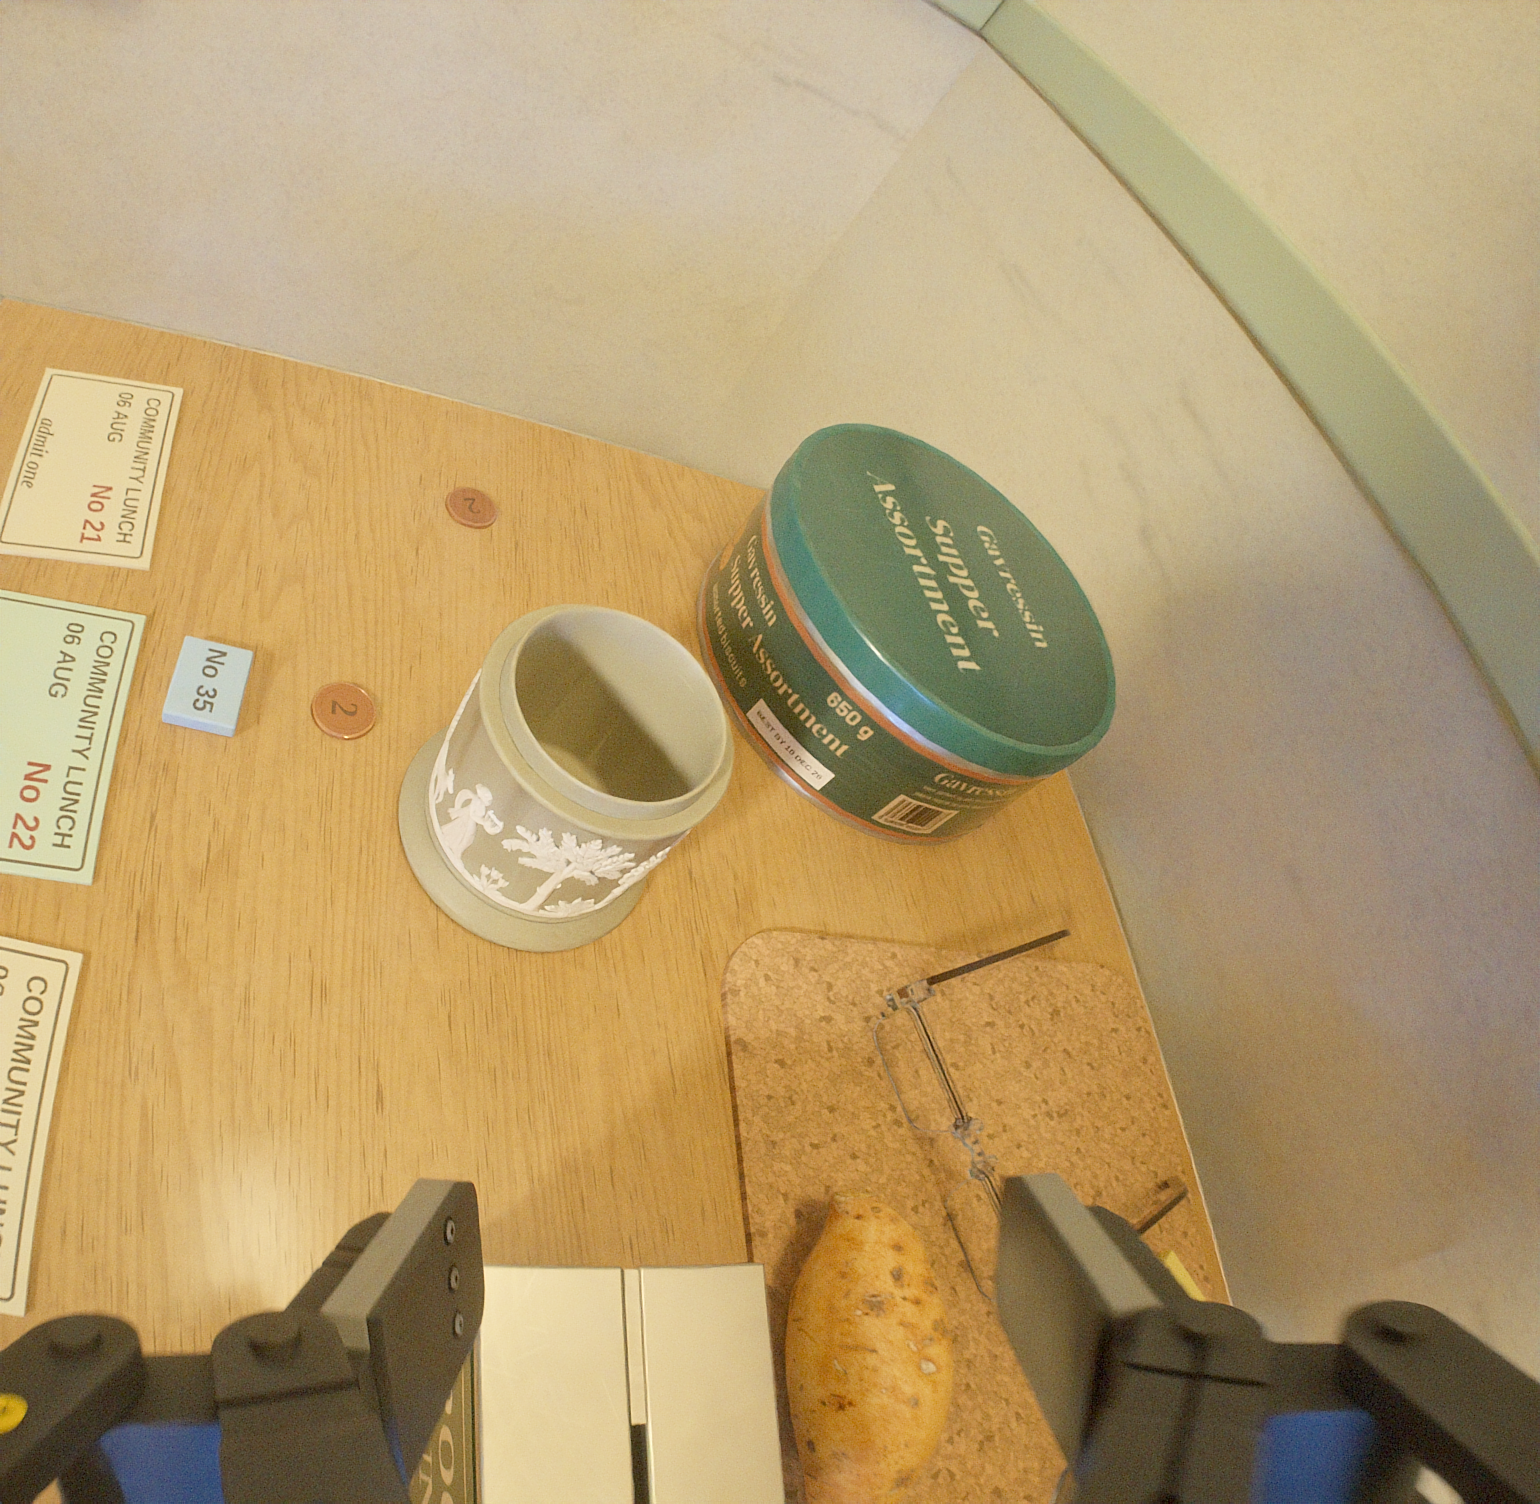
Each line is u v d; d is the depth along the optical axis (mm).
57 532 307
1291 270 469
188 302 839
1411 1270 360
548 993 325
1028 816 519
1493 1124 345
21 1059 222
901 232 835
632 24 703
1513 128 362
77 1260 206
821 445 442
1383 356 420
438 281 891
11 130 632
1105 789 575
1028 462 667
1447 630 400
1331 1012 427
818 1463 249
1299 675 470
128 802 279
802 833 426
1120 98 588
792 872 411
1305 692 466
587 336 986
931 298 785
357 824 320
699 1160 319
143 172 710
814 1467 250
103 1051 239
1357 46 440
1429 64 400
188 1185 233
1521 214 363
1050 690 433
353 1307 82
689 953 363
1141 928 537
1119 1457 53
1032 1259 103
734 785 420
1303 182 478
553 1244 279
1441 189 402
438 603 388
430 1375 93
